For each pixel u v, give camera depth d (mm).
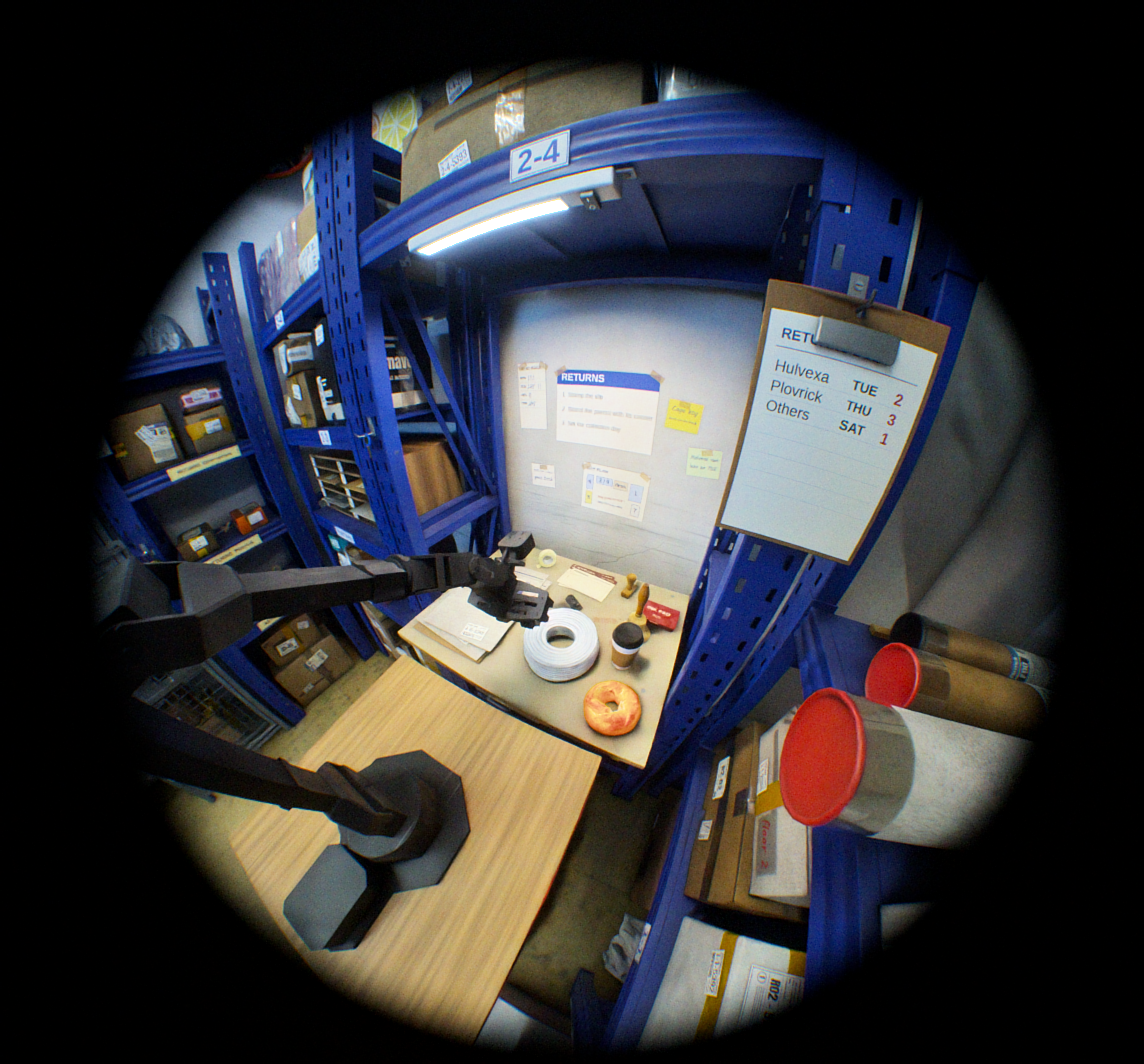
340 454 797
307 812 267
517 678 572
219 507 831
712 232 306
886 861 102
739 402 578
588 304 594
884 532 539
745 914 300
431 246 261
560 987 437
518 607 414
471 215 218
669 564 893
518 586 433
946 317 127
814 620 329
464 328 649
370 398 489
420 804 270
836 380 169
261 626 868
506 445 929
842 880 111
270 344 551
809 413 193
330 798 177
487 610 430
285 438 759
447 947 179
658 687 566
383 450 506
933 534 468
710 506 741
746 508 261
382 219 246
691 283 433
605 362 661
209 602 87
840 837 138
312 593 158
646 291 527
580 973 470
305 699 1128
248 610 114
